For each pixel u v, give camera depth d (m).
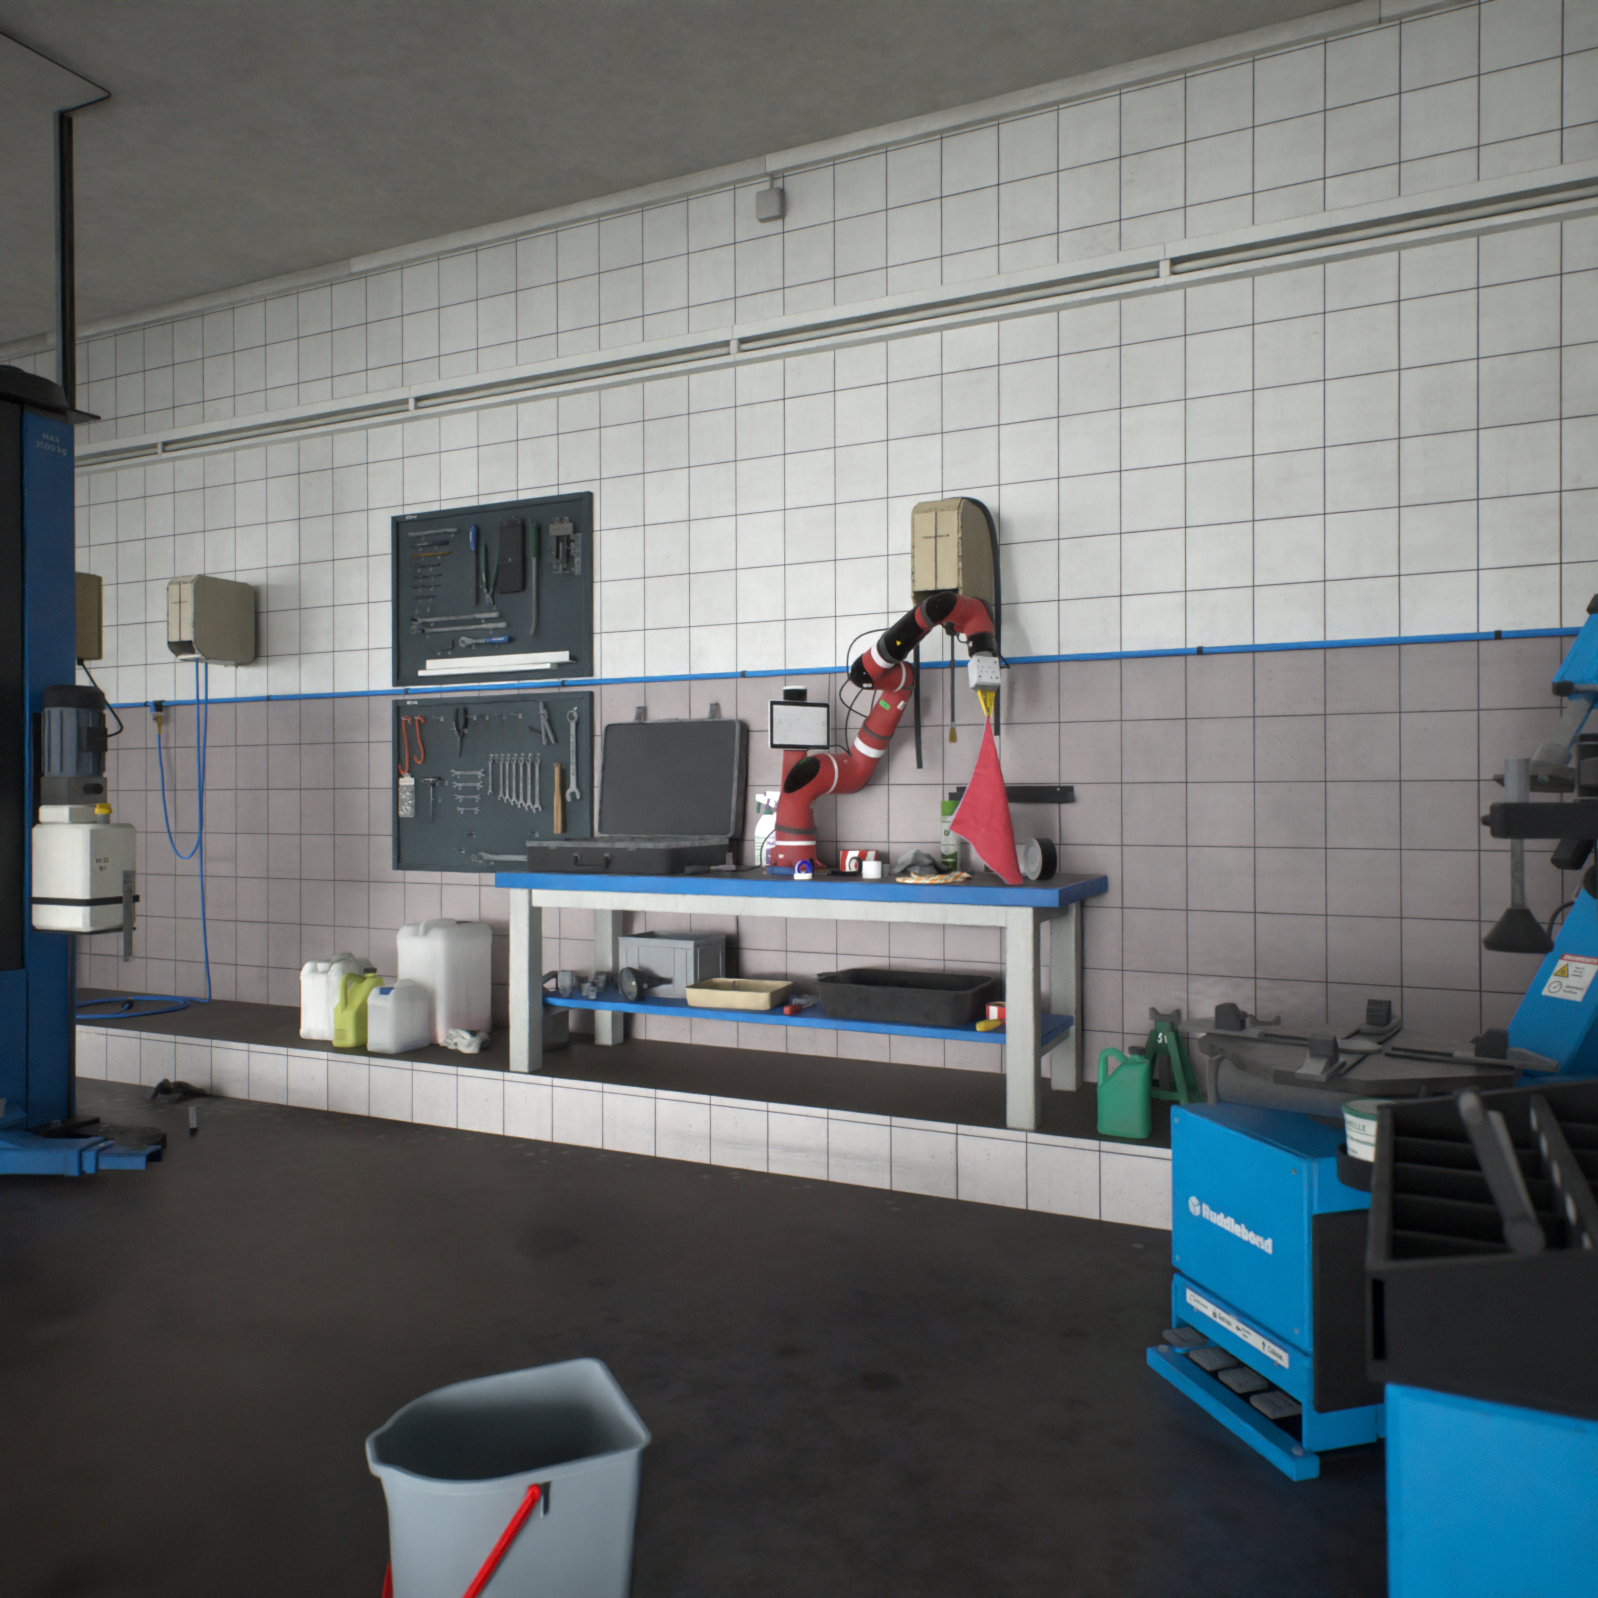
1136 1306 2.797
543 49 3.895
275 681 5.634
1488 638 3.541
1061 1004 3.928
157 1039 4.963
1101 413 4.043
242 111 4.249
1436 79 3.635
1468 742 3.592
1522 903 1.801
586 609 4.872
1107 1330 2.673
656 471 4.770
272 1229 3.320
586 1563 1.674
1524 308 3.537
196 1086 4.867
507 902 5.071
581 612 4.899
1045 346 4.123
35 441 4.117
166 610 5.940
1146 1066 3.379
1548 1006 2.544
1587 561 3.470
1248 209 3.853
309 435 5.498
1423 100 3.649
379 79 4.058
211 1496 2.062
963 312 4.238
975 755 4.222
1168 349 3.953
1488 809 3.570
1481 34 3.587
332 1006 4.782
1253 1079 2.313
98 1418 2.324
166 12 3.722
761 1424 2.279
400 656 5.297
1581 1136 1.176
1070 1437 2.232
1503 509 3.556
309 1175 3.789
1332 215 3.694
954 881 3.708
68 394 4.294
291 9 3.704
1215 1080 2.350
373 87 4.103
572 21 3.756
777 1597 1.793
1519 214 3.500
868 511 4.393
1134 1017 3.993
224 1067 4.802
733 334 4.556
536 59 3.947
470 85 4.090
